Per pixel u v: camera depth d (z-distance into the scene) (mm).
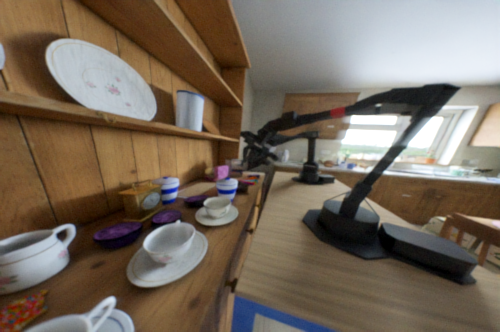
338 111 319
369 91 1850
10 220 246
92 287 204
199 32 636
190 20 577
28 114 225
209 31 627
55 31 261
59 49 257
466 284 223
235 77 916
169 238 288
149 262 247
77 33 288
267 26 1002
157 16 305
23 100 151
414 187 1528
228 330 496
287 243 294
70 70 276
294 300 184
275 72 1606
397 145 261
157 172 543
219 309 309
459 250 248
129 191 355
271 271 225
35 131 257
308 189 706
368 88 1843
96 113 212
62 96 282
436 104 222
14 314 165
